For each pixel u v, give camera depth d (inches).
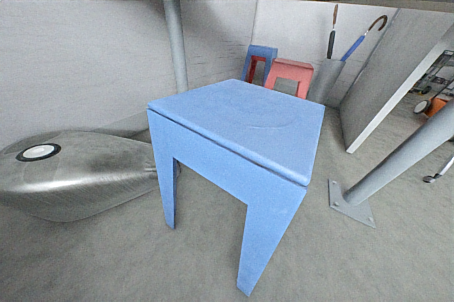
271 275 16.06
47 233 16.38
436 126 14.60
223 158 6.89
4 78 15.69
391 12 43.67
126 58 25.41
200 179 25.13
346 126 45.22
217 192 23.53
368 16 46.23
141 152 21.64
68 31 18.48
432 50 22.53
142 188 20.49
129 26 24.03
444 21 22.25
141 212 19.58
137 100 29.99
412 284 16.93
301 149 6.49
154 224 18.63
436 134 14.72
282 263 17.07
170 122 7.91
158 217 19.36
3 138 17.09
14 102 16.86
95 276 14.21
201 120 7.40
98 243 16.31
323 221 21.88
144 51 27.60
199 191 23.26
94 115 24.40
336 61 49.48
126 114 29.08
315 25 53.29
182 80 27.64
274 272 16.30
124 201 20.15
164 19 28.61
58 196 14.39
